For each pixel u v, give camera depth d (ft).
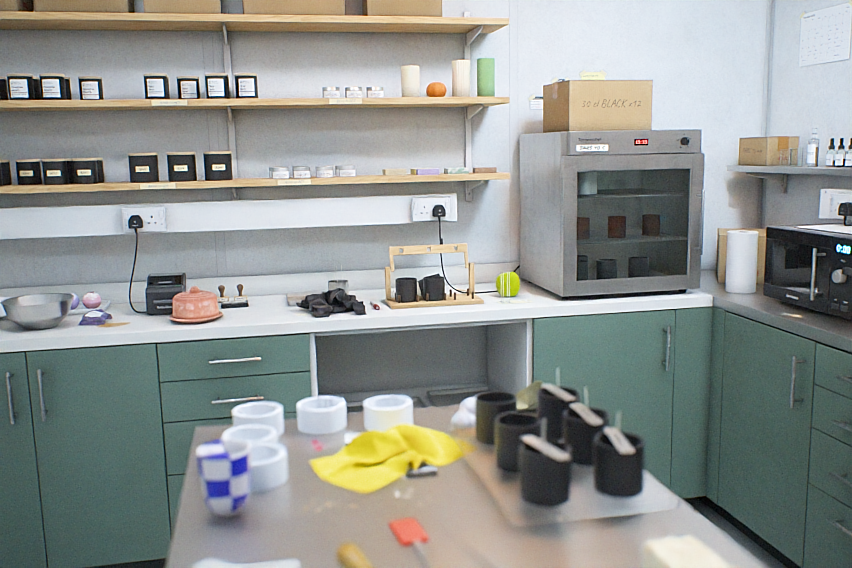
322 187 10.744
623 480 4.171
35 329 8.883
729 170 11.619
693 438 10.305
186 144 10.309
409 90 10.084
